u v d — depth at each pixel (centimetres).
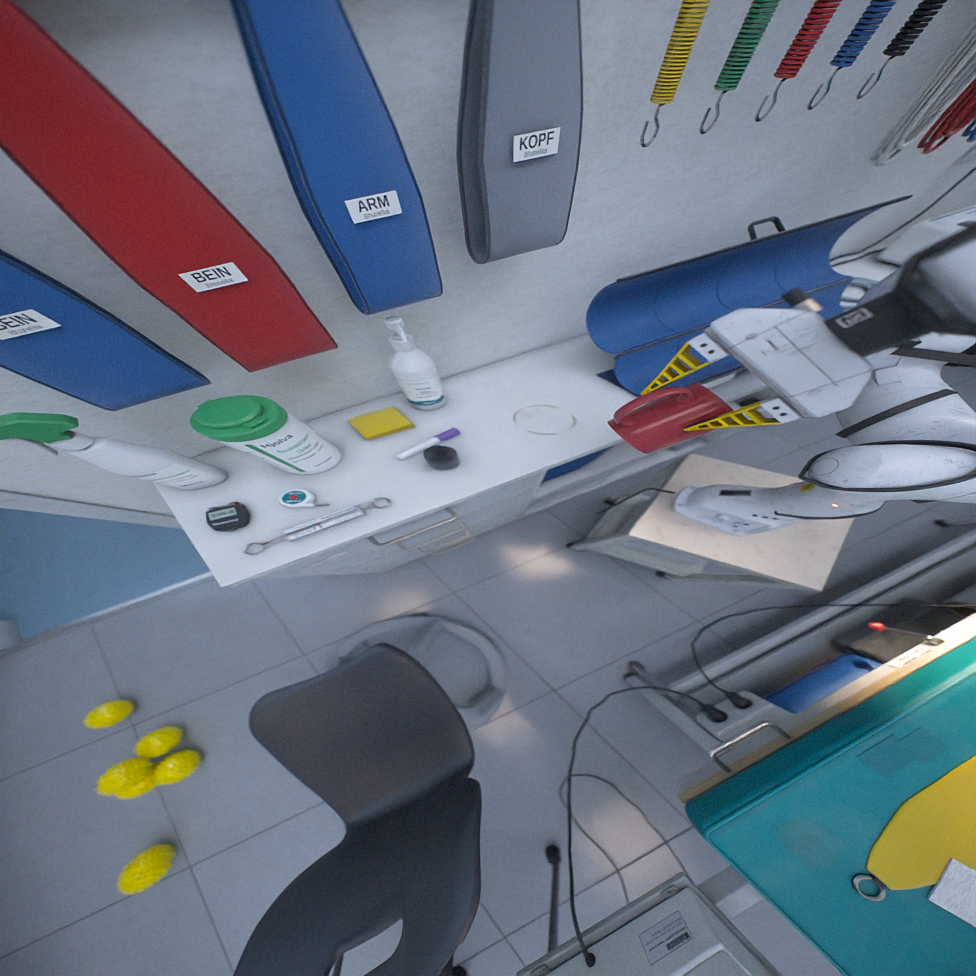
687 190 49.0
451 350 62.3
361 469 58.5
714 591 121.1
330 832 93.7
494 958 80.9
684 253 61.9
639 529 72.4
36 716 111.7
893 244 78.1
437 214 38.8
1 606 131.5
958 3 39.0
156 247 27.4
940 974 40.9
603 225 49.1
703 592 121.1
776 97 37.3
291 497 54.3
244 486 57.9
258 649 118.9
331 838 93.1
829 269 67.9
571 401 64.1
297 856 91.6
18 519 151.8
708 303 63.4
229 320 35.0
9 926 87.6
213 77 24.1
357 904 44.5
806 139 48.6
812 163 53.4
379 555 83.3
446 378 69.1
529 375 68.3
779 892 44.8
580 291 60.7
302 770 67.8
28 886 91.2
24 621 128.1
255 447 44.9
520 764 99.1
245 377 50.0
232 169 28.8
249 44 21.3
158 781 94.0
